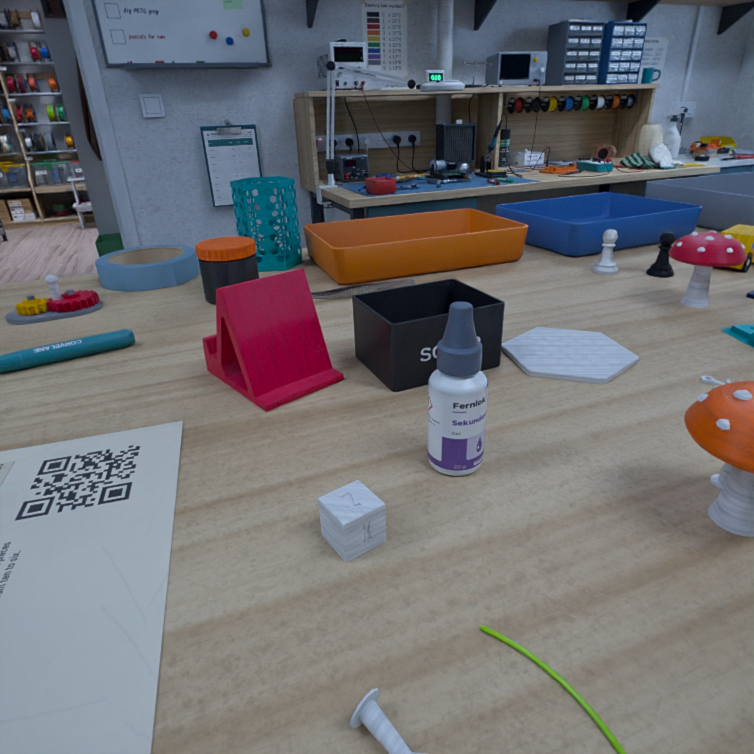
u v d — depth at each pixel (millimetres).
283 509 242
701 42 2936
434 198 1974
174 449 286
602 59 2596
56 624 190
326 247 544
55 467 275
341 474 264
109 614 193
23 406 336
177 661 176
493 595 196
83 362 394
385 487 253
